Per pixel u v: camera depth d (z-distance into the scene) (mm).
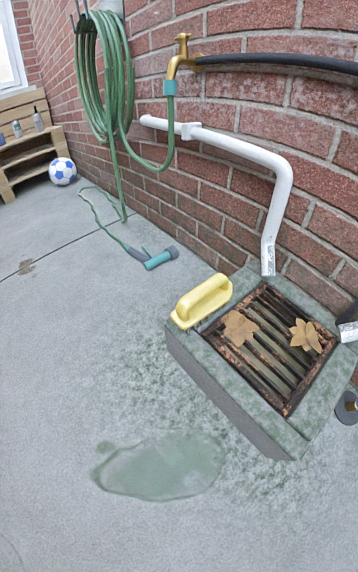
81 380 491
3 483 297
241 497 317
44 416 423
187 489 335
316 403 312
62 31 562
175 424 428
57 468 347
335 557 185
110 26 327
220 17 221
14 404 432
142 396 470
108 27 325
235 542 252
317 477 320
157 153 648
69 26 507
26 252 845
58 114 1234
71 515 281
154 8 274
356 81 164
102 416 435
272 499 305
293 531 250
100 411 443
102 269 752
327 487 300
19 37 746
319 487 304
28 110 1187
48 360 522
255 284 504
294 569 189
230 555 233
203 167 532
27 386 468
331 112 226
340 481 301
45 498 297
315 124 260
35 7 551
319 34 149
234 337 405
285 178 334
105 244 851
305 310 453
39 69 1049
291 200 388
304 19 144
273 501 302
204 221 659
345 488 287
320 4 112
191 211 684
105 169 1063
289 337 412
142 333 583
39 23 644
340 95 197
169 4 248
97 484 334
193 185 605
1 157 1292
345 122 219
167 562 228
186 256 789
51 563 197
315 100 232
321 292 436
